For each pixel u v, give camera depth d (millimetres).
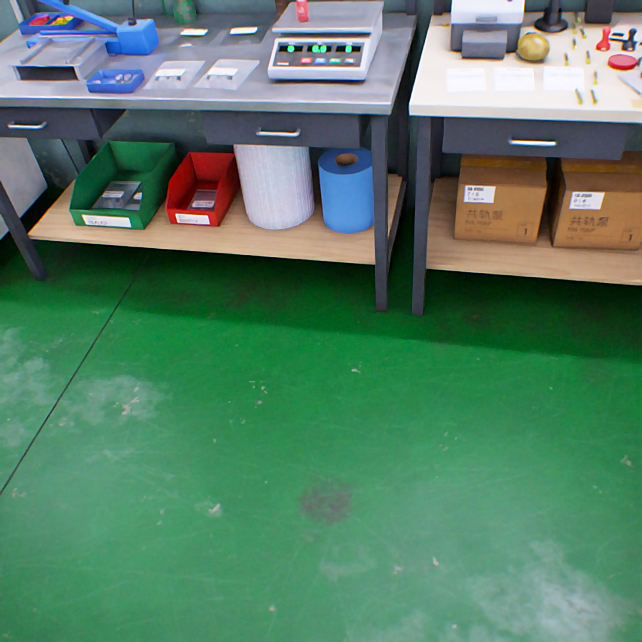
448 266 2145
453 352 2133
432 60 1860
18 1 2436
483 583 1582
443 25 2039
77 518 1803
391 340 2196
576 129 1652
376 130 1788
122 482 1877
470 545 1655
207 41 2102
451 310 2275
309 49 1813
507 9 1772
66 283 2565
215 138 1911
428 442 1890
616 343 2103
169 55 2055
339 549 1676
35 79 2012
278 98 1764
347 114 1763
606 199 2004
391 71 1829
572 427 1885
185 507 1801
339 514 1748
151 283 2520
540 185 2022
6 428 2057
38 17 2394
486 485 1774
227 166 2564
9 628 1594
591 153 1690
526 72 1754
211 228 2410
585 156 1700
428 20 2170
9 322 2425
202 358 2208
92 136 2002
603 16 1937
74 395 2135
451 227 2293
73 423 2050
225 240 2348
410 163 2583
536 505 1719
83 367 2224
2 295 2545
